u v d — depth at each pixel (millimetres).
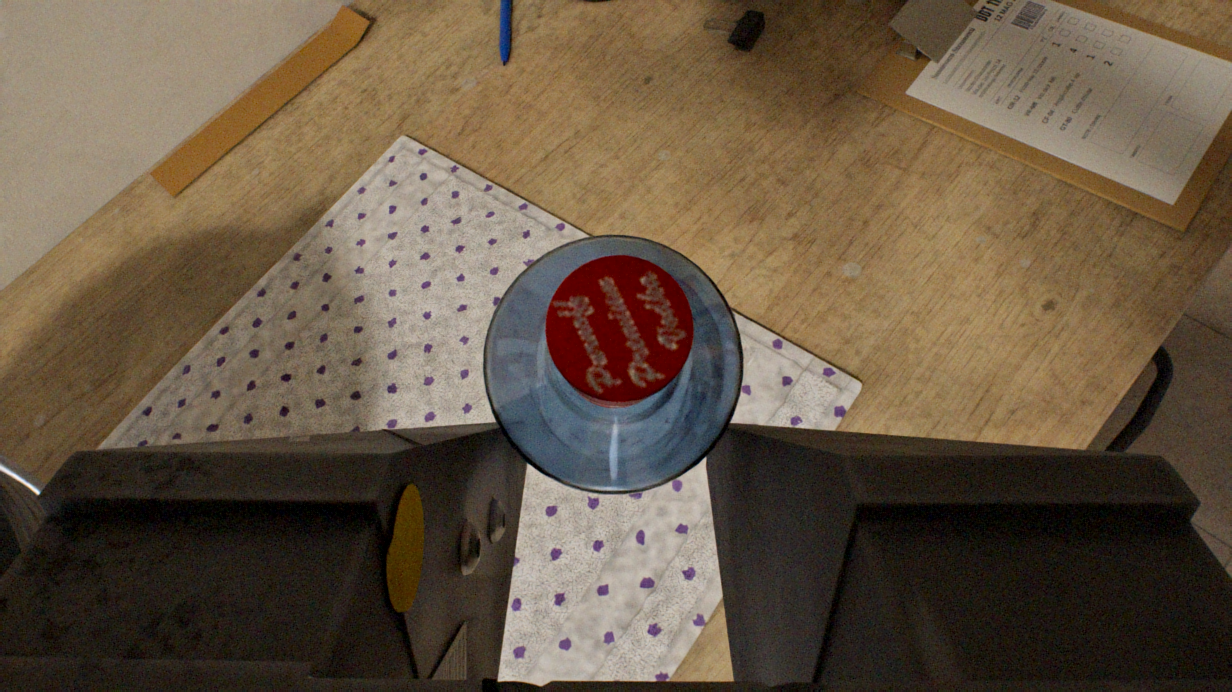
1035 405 524
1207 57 618
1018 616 52
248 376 636
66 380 672
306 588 54
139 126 760
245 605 53
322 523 59
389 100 756
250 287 683
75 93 702
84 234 747
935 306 568
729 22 715
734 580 118
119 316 693
